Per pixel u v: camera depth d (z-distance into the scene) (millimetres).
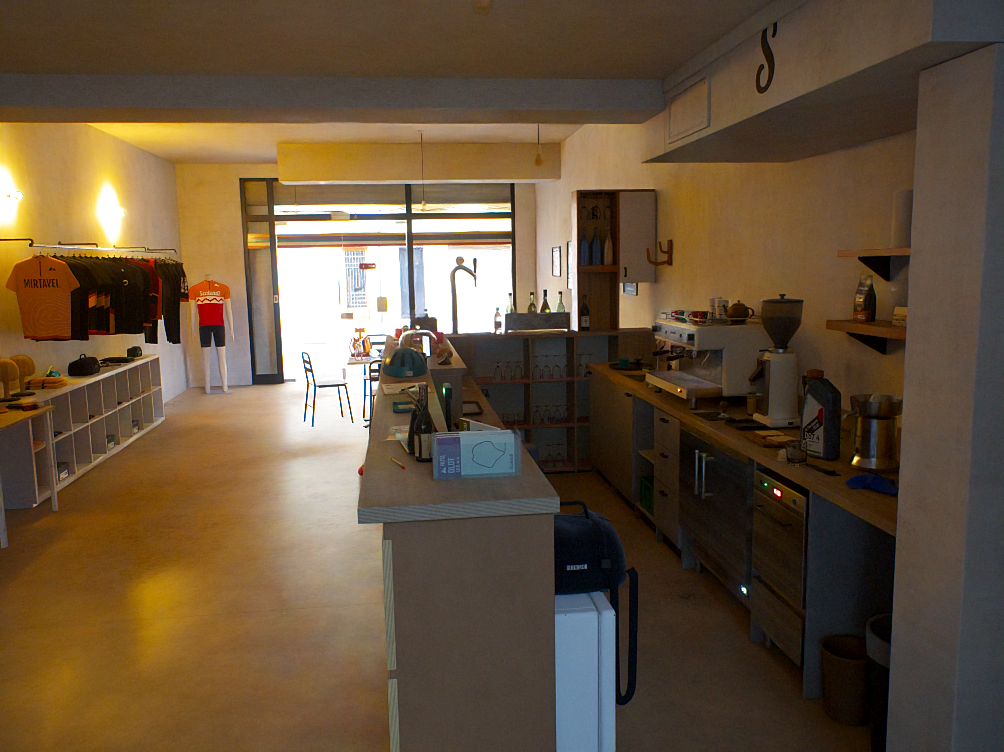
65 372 7692
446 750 2087
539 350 6985
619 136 7735
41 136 7364
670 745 2969
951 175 2170
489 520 2018
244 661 3666
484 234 12552
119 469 7256
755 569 3649
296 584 4544
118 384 8227
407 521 1992
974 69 2070
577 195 6653
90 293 7072
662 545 5050
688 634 3844
